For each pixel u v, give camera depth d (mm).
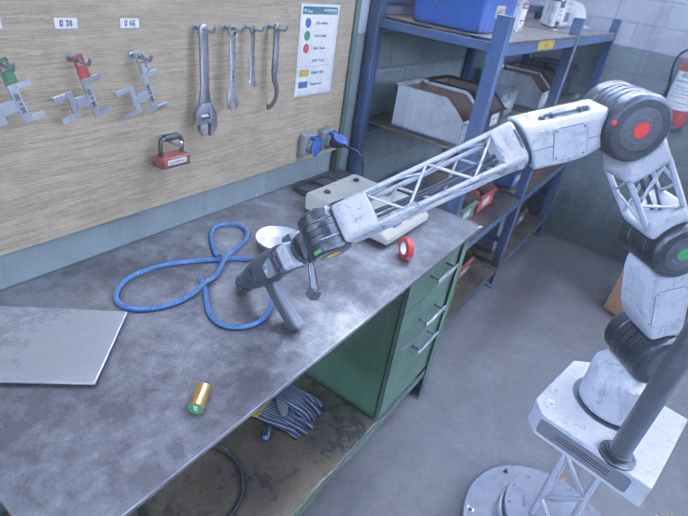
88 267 1310
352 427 1878
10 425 881
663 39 3204
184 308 1221
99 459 849
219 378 1043
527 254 3702
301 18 1608
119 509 781
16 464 821
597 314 3129
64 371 985
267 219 1680
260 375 1066
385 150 2505
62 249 1280
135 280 1290
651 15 3197
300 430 1816
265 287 1211
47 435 874
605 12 3333
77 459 843
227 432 934
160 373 1032
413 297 1667
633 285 1205
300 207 1794
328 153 2099
